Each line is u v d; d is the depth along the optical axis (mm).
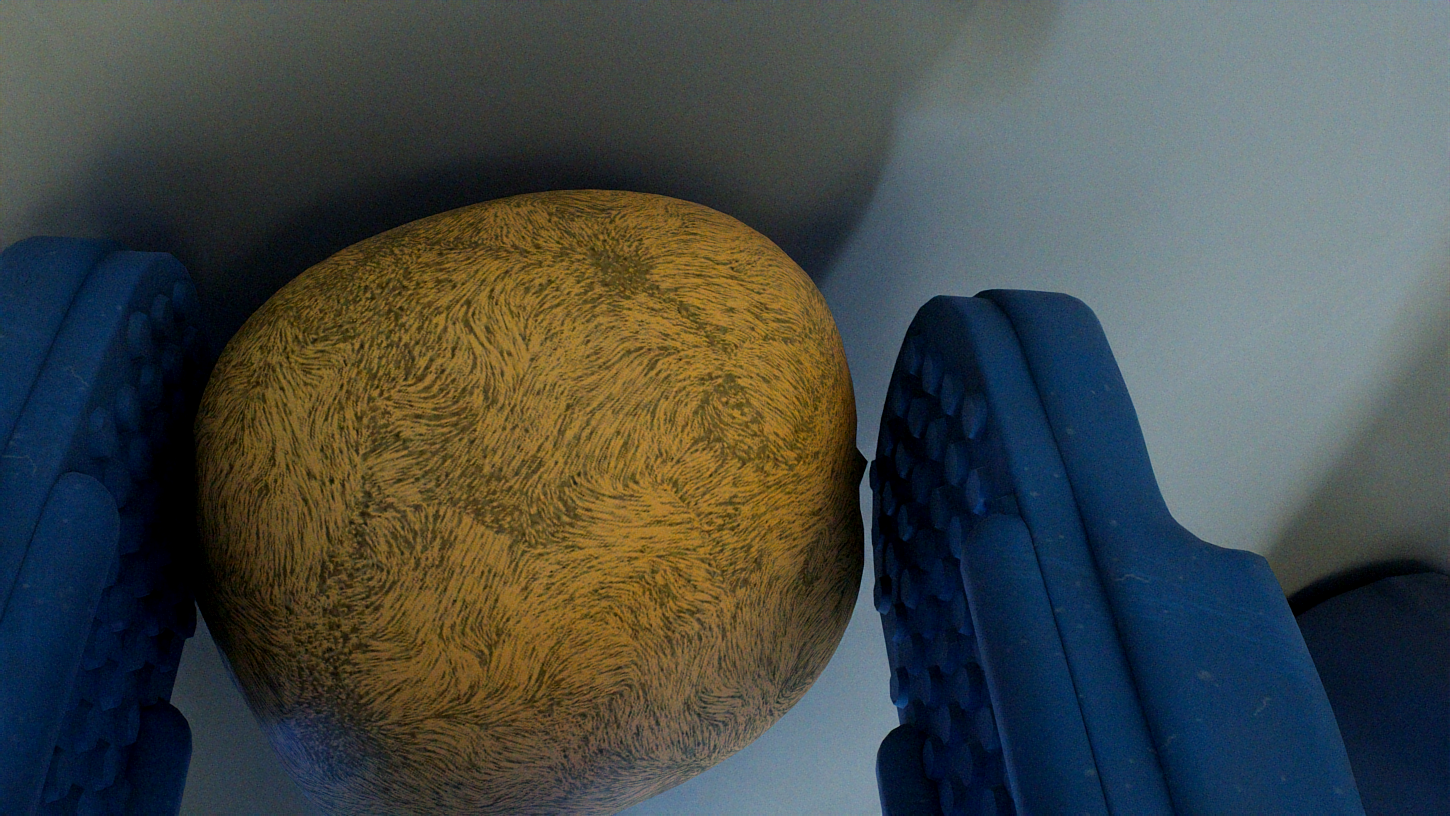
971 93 107
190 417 85
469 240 79
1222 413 139
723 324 79
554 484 72
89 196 89
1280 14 112
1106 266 122
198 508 76
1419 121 125
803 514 82
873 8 100
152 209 91
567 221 81
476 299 75
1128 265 123
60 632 57
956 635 79
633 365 75
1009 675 63
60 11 82
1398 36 118
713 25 97
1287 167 122
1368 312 138
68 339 69
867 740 150
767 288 83
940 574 81
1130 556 66
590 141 99
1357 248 132
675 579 76
